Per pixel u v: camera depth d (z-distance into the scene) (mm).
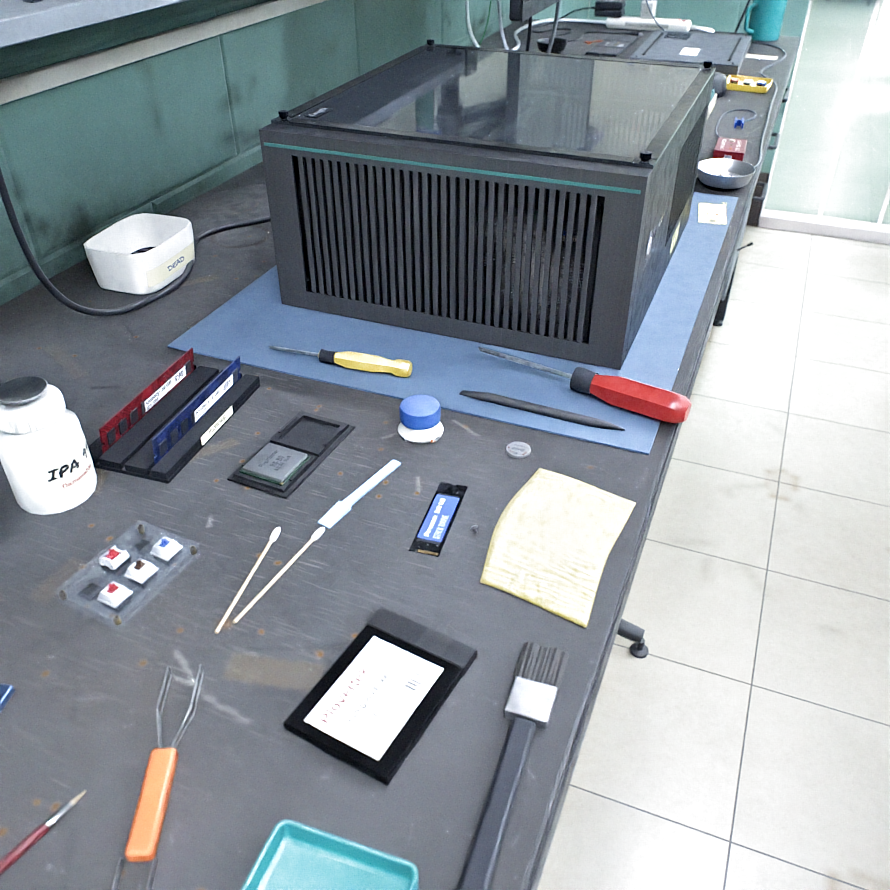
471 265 776
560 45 1855
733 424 2067
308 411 731
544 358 798
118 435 678
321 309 873
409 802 437
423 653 506
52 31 647
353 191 780
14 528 609
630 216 693
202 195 1164
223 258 993
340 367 786
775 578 1642
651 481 650
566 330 799
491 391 751
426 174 742
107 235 939
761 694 1423
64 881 404
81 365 795
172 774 444
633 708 1401
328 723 467
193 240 963
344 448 687
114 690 494
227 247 1019
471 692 492
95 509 626
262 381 771
